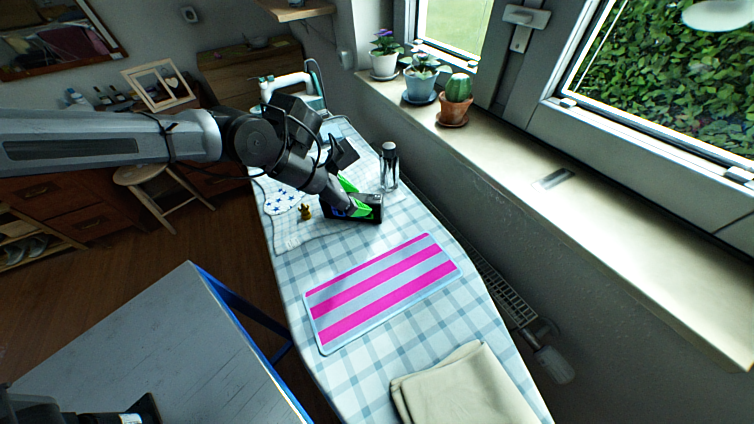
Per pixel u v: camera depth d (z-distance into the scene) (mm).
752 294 308
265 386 343
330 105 1463
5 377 1163
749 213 308
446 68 622
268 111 319
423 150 719
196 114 227
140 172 1446
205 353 376
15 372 1175
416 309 414
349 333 393
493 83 563
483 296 421
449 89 548
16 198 1198
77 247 1619
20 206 1227
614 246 366
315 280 461
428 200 748
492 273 622
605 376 457
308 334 399
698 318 295
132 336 400
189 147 222
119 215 1489
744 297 307
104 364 374
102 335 404
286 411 324
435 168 700
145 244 1650
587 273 407
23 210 1244
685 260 344
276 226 551
